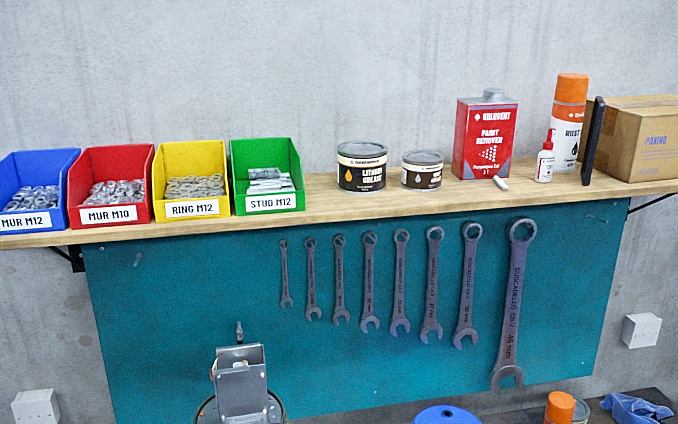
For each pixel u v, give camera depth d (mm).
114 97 1066
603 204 1334
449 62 1169
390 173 1191
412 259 1289
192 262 1183
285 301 1246
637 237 1443
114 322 1201
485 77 1197
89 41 1021
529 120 1256
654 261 1485
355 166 1051
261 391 1037
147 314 1209
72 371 1271
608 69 1246
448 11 1128
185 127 1113
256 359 1072
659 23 1228
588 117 1205
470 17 1142
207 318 1241
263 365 1016
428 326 1338
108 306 1184
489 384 1432
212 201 952
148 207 945
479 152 1117
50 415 1250
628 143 1100
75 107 1059
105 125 1082
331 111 1158
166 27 1038
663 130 1084
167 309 1214
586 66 1233
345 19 1095
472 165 1126
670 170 1126
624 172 1119
